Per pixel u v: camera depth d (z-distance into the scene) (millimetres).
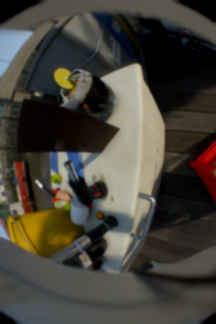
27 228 191
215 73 192
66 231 268
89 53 163
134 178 181
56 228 253
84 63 200
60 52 133
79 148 167
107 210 233
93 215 272
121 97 176
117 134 194
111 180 216
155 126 309
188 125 455
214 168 144
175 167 548
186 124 462
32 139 95
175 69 386
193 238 443
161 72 462
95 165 243
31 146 101
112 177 213
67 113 99
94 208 265
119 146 194
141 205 281
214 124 337
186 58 284
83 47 135
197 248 403
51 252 190
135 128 168
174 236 546
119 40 238
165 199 602
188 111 442
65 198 315
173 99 476
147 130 229
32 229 199
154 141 308
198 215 443
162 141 492
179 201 538
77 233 293
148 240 691
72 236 272
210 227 369
